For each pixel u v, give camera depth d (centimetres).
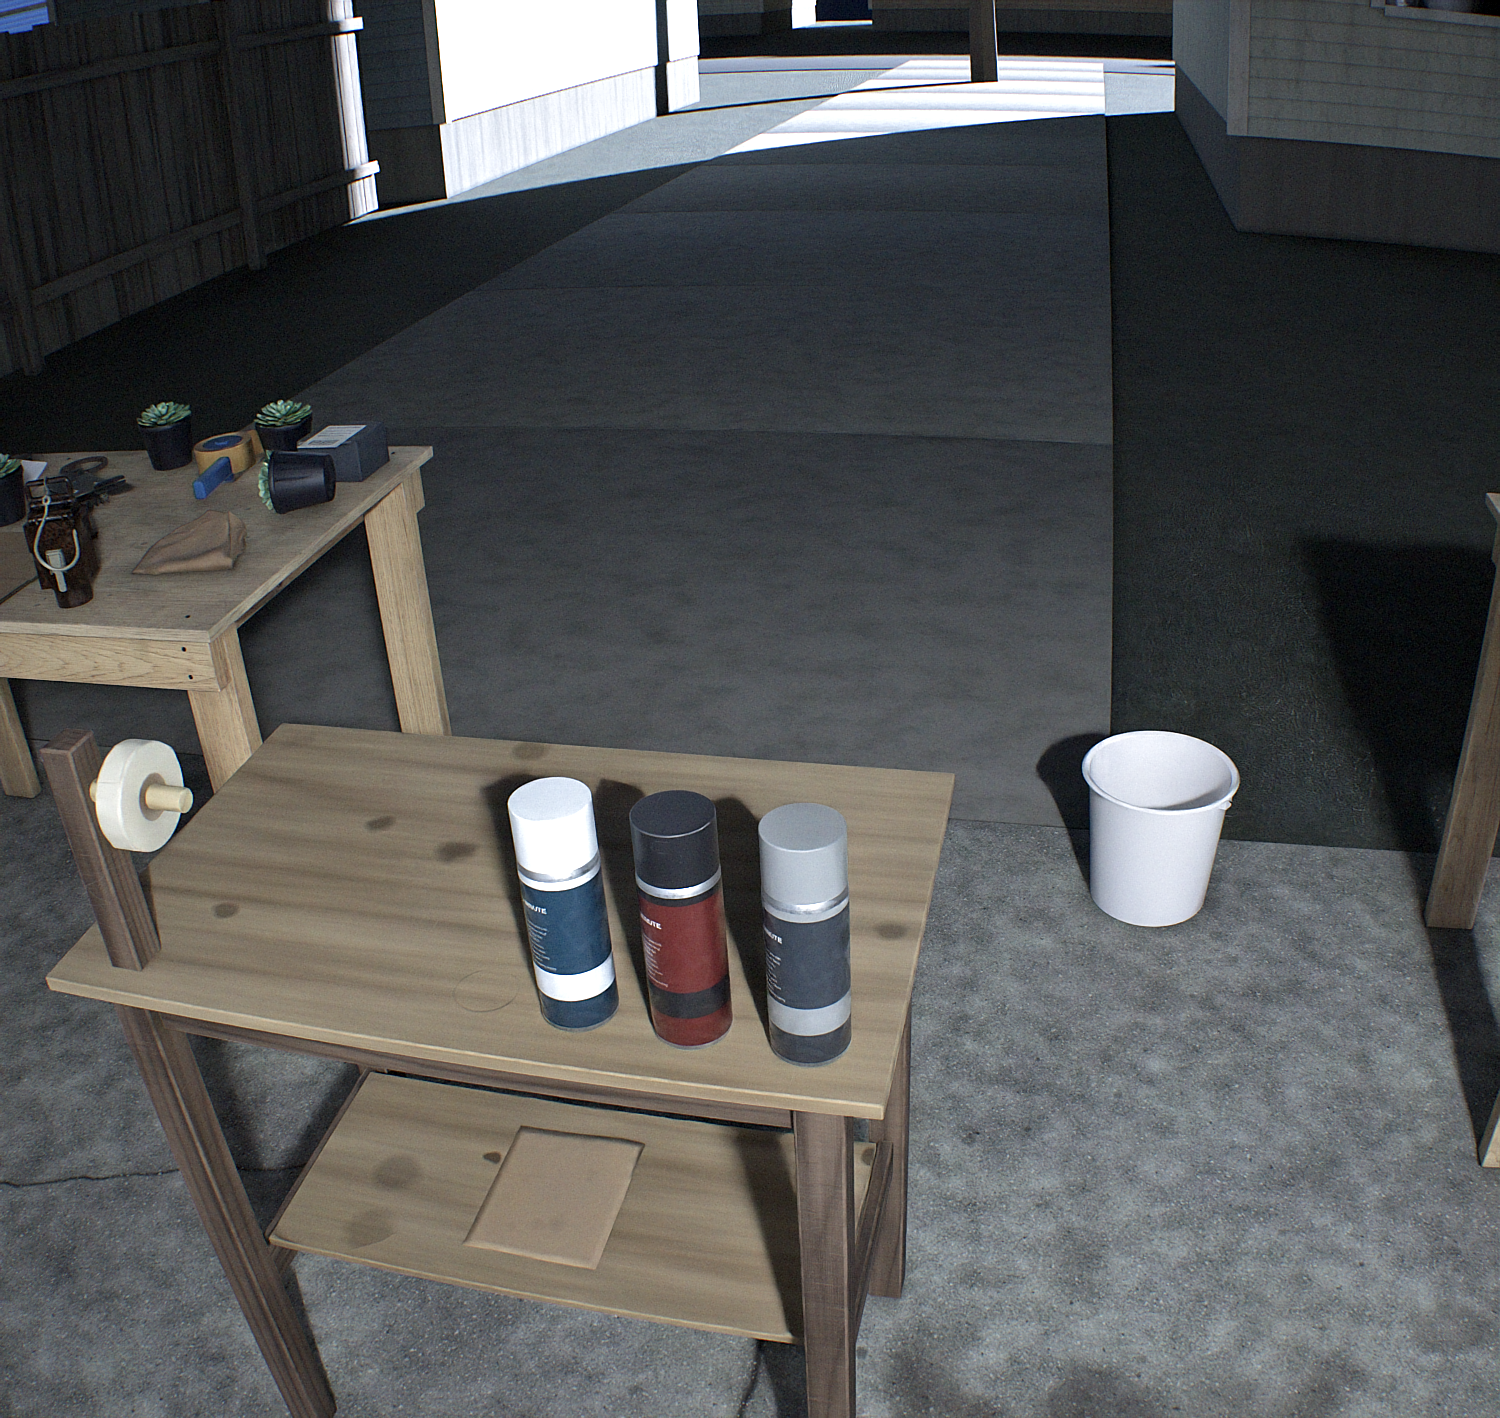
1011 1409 167.3
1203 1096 213.9
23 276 671.8
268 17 879.2
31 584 208.1
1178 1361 171.3
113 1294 184.8
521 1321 182.8
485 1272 151.5
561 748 160.0
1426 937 243.3
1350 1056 218.6
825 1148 118.6
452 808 150.0
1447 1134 201.3
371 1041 118.8
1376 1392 163.0
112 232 757.9
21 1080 224.5
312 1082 225.1
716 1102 120.4
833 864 104.9
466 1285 150.7
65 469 258.0
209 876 140.3
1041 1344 175.9
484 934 130.8
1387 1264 181.2
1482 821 233.2
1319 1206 192.0
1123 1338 175.5
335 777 156.5
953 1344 177.0
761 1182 162.6
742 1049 116.1
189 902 136.4
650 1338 180.0
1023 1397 168.7
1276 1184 196.6
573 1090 123.5
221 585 201.8
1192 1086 216.1
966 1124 212.6
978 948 249.7
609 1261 152.7
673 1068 114.4
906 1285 186.2
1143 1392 167.7
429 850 143.2
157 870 141.5
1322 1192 194.3
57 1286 185.5
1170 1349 173.2
